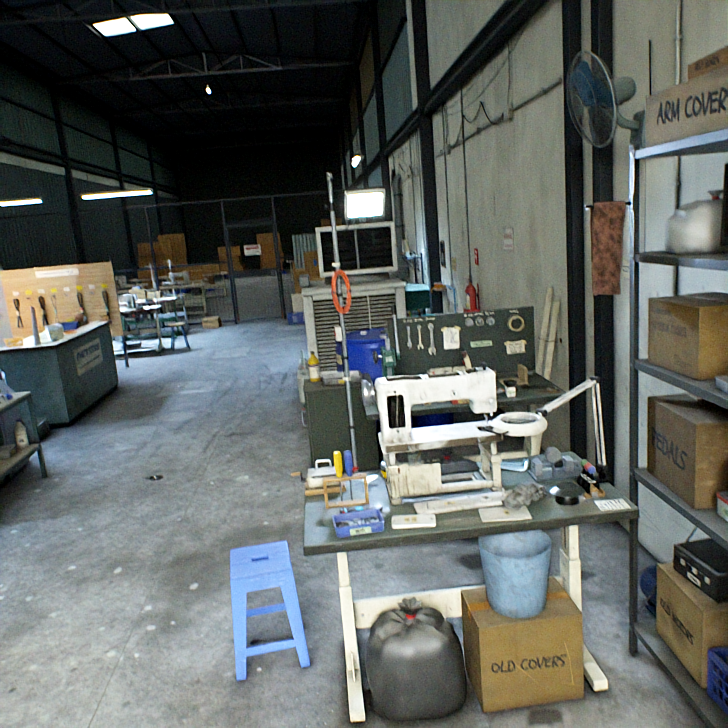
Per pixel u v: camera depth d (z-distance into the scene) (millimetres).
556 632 2458
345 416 4963
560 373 4622
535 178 4745
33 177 15515
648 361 2421
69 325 7847
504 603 2457
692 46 2711
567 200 3998
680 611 2438
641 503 3571
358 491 2691
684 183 2865
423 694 2445
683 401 2392
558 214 4369
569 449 4590
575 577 2690
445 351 4267
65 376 6998
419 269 10585
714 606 2299
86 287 9825
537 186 4720
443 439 2523
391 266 6547
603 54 3399
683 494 2269
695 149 2089
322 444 4994
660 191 3068
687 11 2722
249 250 13764
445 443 2524
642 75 3128
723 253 2091
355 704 2503
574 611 2471
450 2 6778
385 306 6493
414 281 11271
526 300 5227
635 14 3137
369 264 6563
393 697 2453
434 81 7970
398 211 11776
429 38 8018
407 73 9749
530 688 2494
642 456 3506
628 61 3247
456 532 2296
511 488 2594
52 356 6822
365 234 6762
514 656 2458
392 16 10680
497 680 2471
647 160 3158
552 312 4509
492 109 5651
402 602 2547
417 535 2287
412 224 10866
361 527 2303
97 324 8235
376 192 3686
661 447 2408
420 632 2460
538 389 3991
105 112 21687
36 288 9772
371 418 3773
